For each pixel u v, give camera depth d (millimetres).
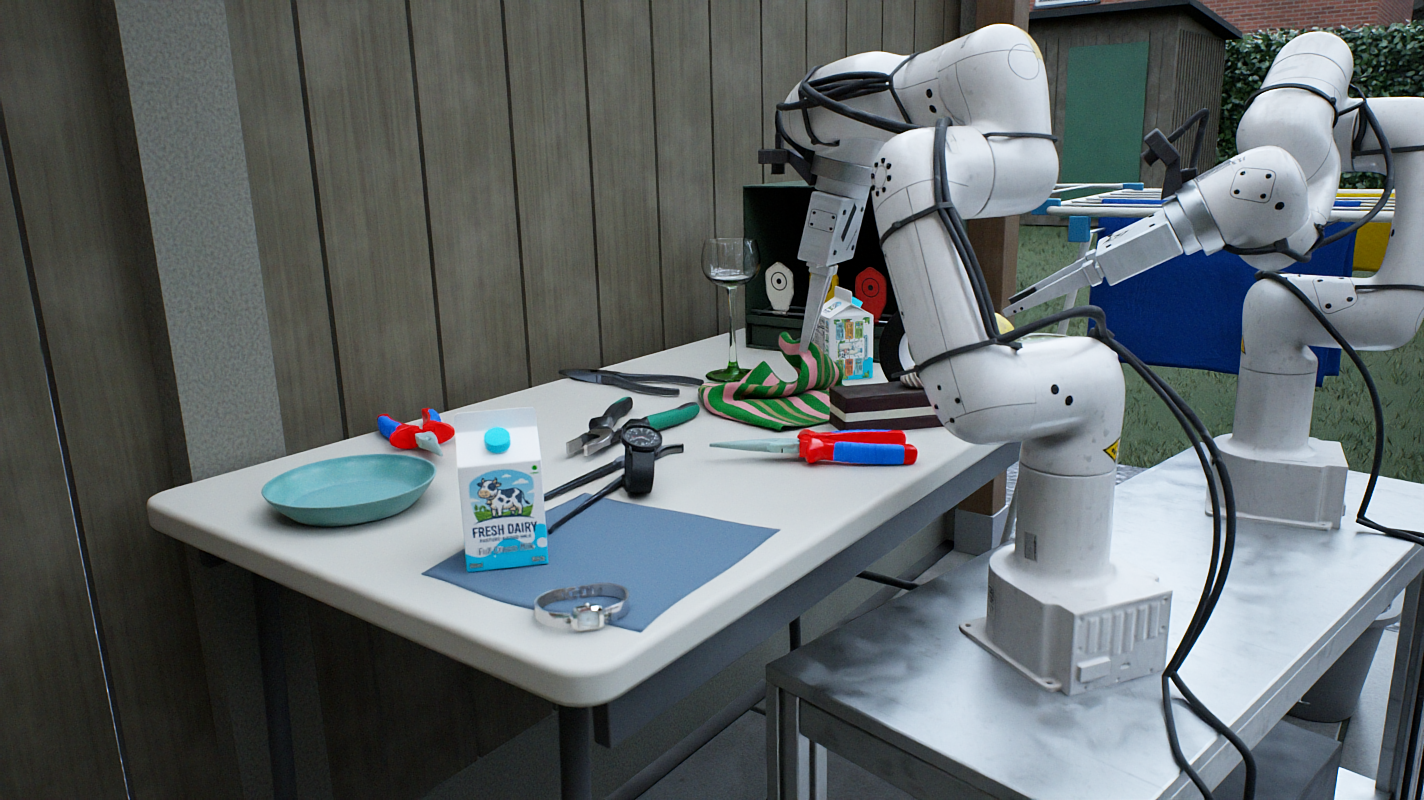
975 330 792
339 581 749
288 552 801
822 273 1140
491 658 650
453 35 1221
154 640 1026
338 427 1164
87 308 937
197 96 951
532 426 763
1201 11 10081
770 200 1530
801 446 977
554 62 1355
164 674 1039
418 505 897
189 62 942
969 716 812
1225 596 1004
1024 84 862
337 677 1206
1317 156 1025
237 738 1068
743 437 1071
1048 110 879
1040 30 10806
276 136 1060
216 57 961
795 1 1785
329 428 1155
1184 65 10353
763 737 1790
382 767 1277
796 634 1846
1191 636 829
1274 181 966
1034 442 871
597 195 1452
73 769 980
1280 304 1148
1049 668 850
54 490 935
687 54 1570
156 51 918
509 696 1440
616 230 1493
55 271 912
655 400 1235
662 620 668
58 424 942
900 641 935
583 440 1030
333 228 1126
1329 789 1296
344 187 1131
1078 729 790
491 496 738
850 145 1075
